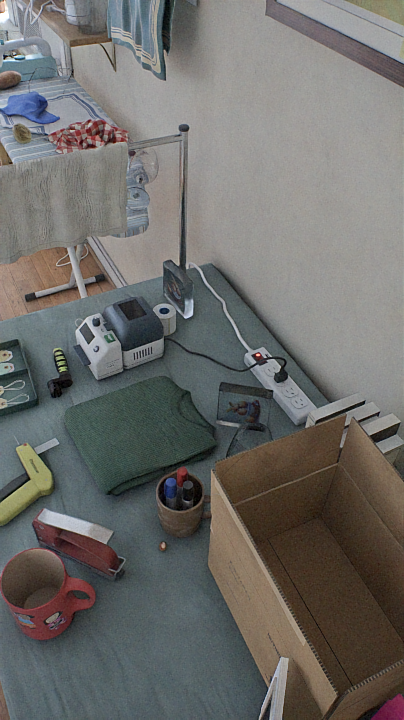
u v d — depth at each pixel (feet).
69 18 5.816
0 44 6.872
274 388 4.120
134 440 3.725
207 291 5.010
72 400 4.114
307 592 3.167
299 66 3.420
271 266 4.462
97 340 4.160
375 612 3.098
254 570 2.460
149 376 4.297
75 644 2.967
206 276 5.157
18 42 6.932
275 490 3.009
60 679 2.847
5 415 4.002
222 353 4.487
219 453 3.833
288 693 2.557
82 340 4.253
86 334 4.246
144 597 3.151
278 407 4.123
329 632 3.019
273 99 3.763
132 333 4.118
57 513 3.112
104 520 3.468
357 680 2.856
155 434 3.796
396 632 3.025
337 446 3.020
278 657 2.542
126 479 3.520
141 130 6.050
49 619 2.820
